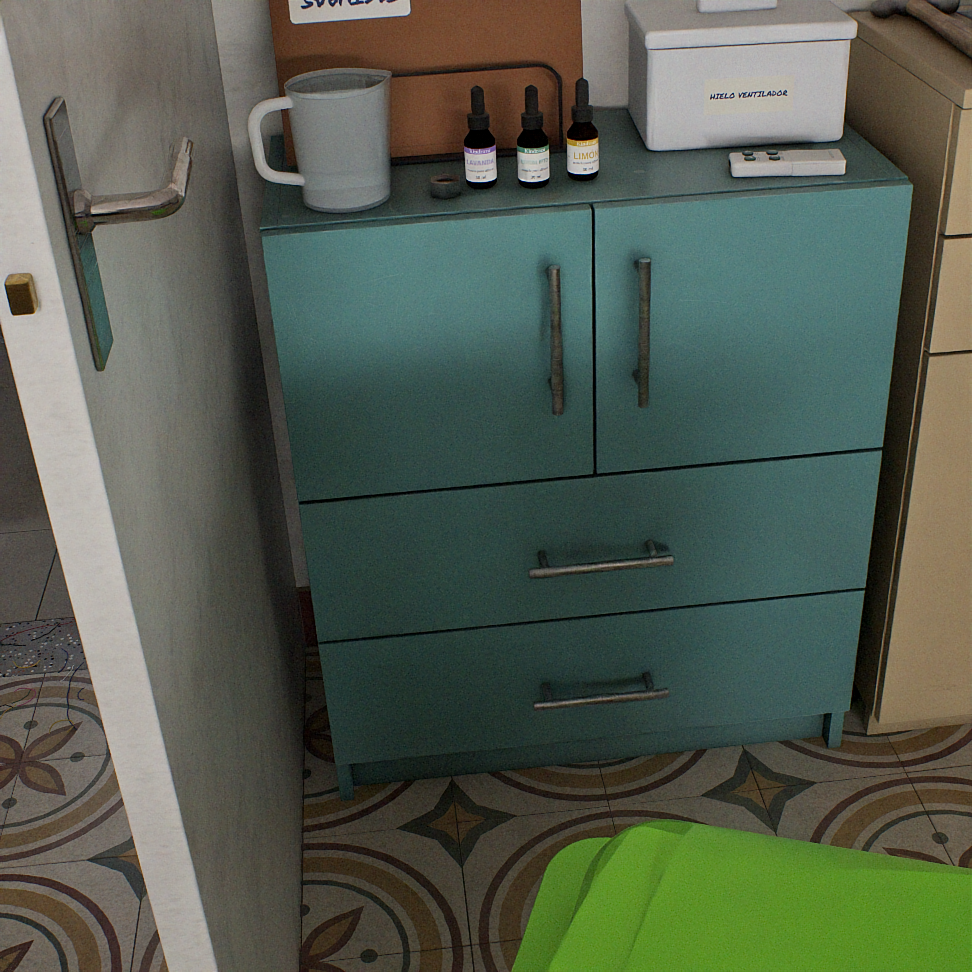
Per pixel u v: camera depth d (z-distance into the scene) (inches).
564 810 69.22
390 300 55.36
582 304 56.31
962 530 63.89
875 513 67.19
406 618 63.80
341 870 66.41
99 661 33.01
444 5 57.71
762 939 26.69
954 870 28.20
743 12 59.08
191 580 41.41
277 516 71.37
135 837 36.15
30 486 99.79
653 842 29.13
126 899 65.40
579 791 70.28
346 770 69.43
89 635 32.58
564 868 32.15
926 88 56.02
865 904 27.33
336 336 55.96
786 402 59.73
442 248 54.42
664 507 61.98
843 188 54.91
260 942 48.96
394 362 56.84
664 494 61.61
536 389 58.17
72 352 28.75
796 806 68.57
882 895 27.53
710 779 70.56
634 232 54.87
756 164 55.96
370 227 53.68
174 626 37.72
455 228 54.03
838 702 69.32
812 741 72.60
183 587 39.83
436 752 68.35
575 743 71.34
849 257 56.38
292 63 58.10
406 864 66.54
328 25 57.60
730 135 59.38
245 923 45.72
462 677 65.99
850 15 63.94
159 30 44.91
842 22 56.95
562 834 67.75
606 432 59.62
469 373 57.45
